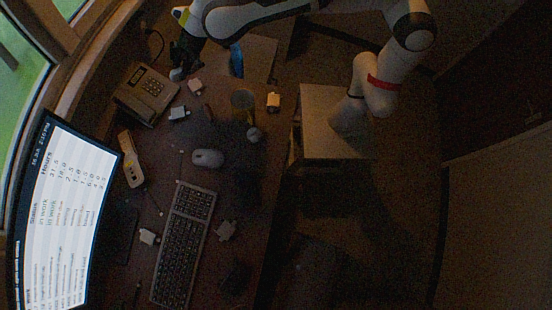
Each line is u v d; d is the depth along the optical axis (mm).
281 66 1683
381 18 1491
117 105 634
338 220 1383
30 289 177
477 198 1111
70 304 296
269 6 326
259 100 760
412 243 1383
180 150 672
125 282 517
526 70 717
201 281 563
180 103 722
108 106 644
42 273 227
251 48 1044
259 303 785
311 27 1813
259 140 717
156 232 582
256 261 604
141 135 671
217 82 762
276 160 704
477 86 1248
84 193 389
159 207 613
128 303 493
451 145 1527
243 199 605
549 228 436
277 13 335
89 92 523
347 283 1257
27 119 318
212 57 1002
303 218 1363
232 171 677
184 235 580
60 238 303
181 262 554
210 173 666
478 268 882
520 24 686
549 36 442
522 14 636
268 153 708
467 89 1373
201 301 542
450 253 1206
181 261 555
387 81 567
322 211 1390
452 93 1578
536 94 649
